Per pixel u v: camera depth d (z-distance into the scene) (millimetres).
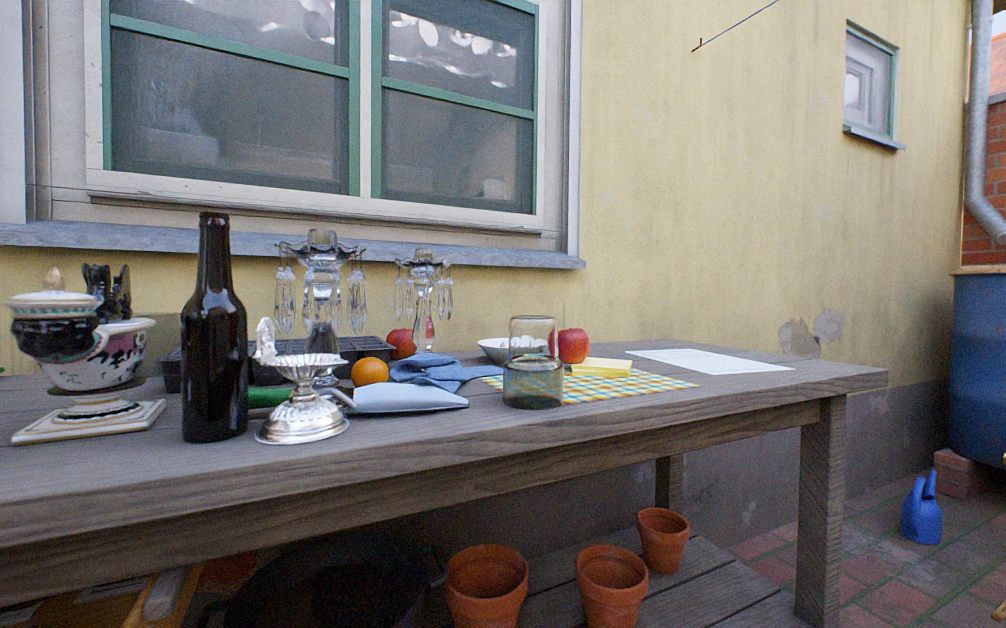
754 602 945
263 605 712
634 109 1303
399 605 715
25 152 735
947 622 1221
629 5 1282
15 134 710
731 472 1564
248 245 829
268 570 746
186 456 368
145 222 823
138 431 432
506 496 1143
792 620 889
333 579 785
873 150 1951
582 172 1223
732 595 963
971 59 2327
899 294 2106
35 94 749
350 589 759
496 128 1143
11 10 703
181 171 840
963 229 2411
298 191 925
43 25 751
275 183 913
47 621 469
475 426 458
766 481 1662
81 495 306
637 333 1336
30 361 721
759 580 1015
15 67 707
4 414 480
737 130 1521
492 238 1155
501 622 763
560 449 574
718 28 1460
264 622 682
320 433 415
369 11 979
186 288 815
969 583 1389
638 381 697
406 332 876
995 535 1670
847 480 1936
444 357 735
